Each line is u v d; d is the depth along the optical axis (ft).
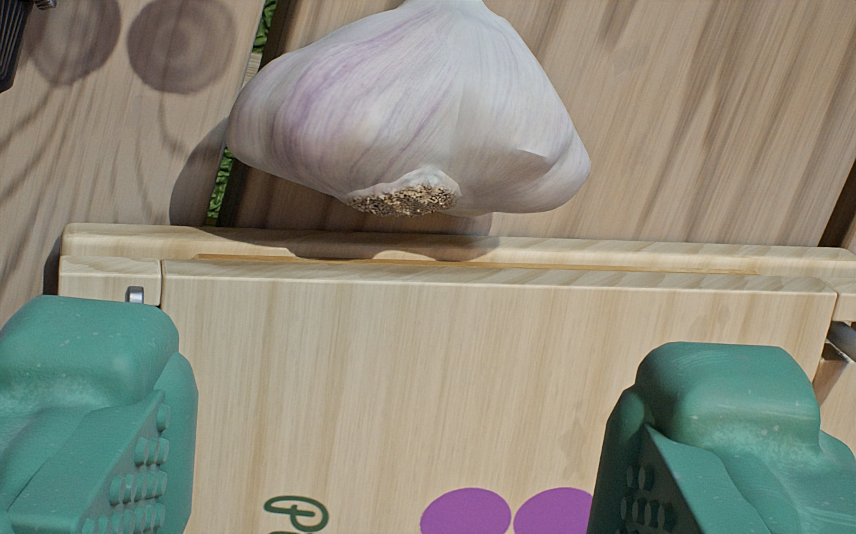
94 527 0.385
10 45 0.598
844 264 1.178
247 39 1.068
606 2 1.102
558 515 1.128
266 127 0.952
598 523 0.494
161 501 0.481
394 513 1.102
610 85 1.131
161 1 1.043
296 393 1.044
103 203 1.099
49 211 1.094
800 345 1.103
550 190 0.993
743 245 1.184
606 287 1.053
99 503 0.398
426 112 0.940
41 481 0.397
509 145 0.951
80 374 0.448
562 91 1.126
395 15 0.990
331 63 0.937
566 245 1.139
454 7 1.001
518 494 1.115
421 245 1.108
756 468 0.440
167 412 0.464
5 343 0.451
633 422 0.475
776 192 1.196
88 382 0.448
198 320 1.007
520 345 1.060
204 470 1.057
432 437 1.080
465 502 1.108
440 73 0.943
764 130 1.171
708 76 1.142
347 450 1.072
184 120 1.083
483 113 0.947
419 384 1.059
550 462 1.108
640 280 1.073
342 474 1.080
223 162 3.544
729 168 1.180
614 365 1.081
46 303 0.470
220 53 1.067
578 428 1.099
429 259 1.109
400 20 0.979
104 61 1.054
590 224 1.179
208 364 1.022
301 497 1.080
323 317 1.022
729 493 0.424
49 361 0.449
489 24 0.990
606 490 0.488
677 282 1.077
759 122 1.167
